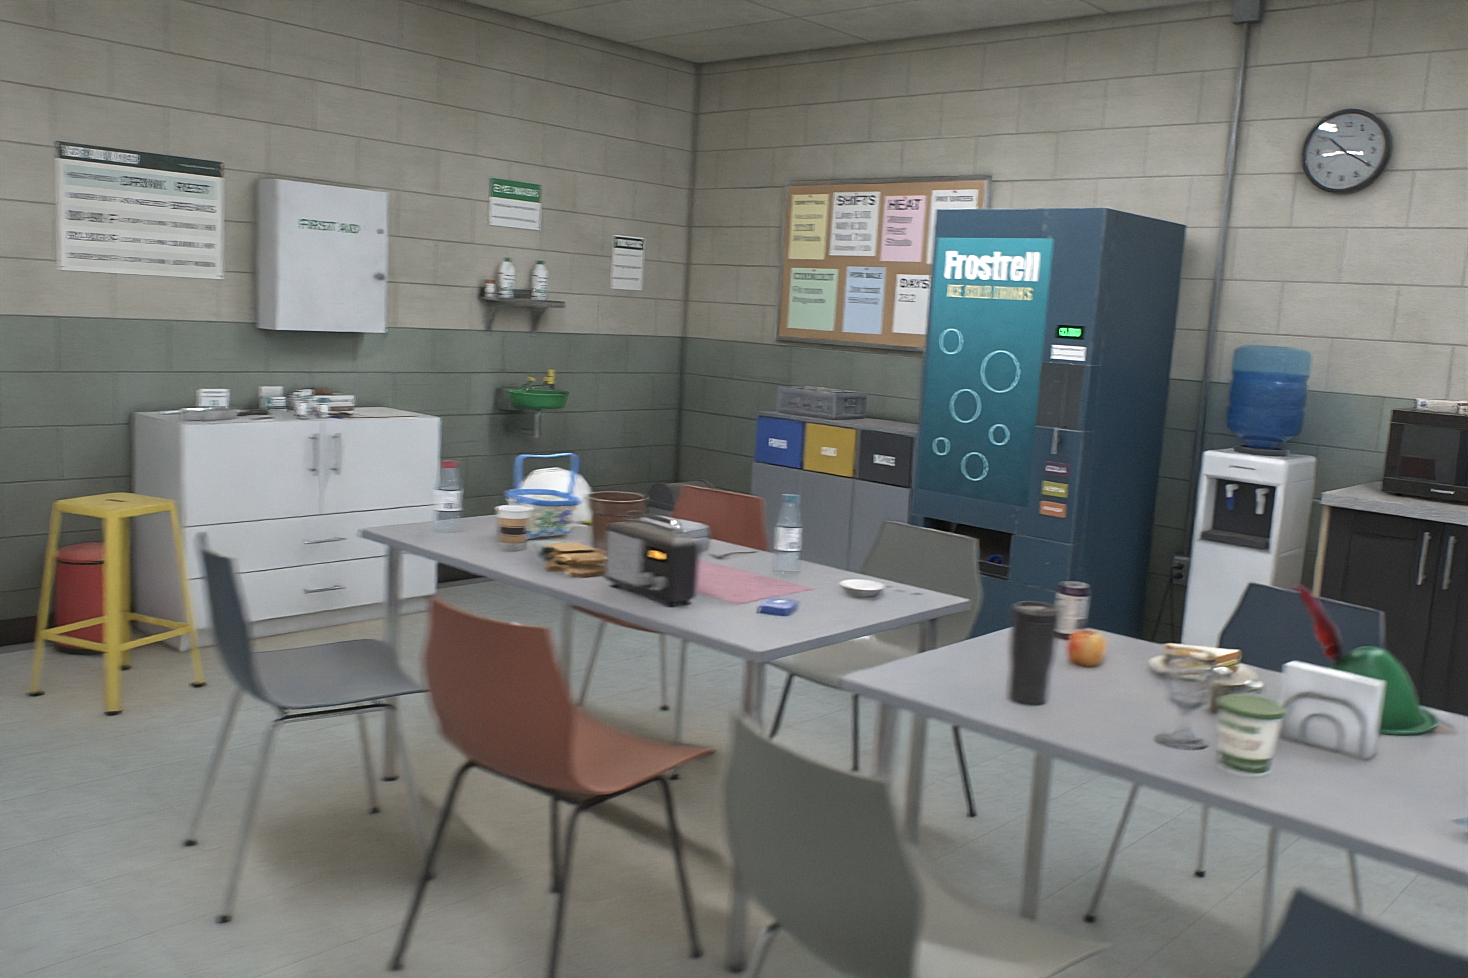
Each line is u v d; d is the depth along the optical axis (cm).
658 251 670.2
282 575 486.3
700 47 629.0
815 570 324.7
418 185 556.8
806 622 269.9
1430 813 180.8
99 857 297.4
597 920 281.6
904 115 584.3
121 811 323.4
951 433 486.8
